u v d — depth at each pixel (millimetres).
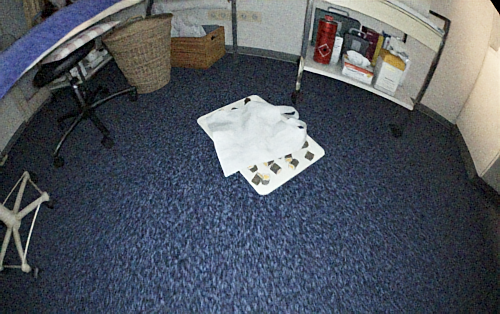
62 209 661
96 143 855
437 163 742
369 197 661
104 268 546
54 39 214
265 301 503
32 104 1129
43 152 866
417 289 444
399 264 511
